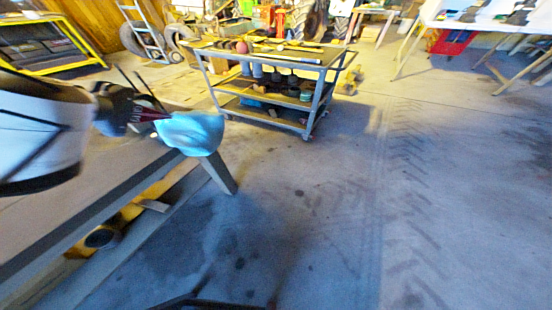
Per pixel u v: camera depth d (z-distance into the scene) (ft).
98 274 2.131
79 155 0.777
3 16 6.918
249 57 3.535
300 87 4.861
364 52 12.067
